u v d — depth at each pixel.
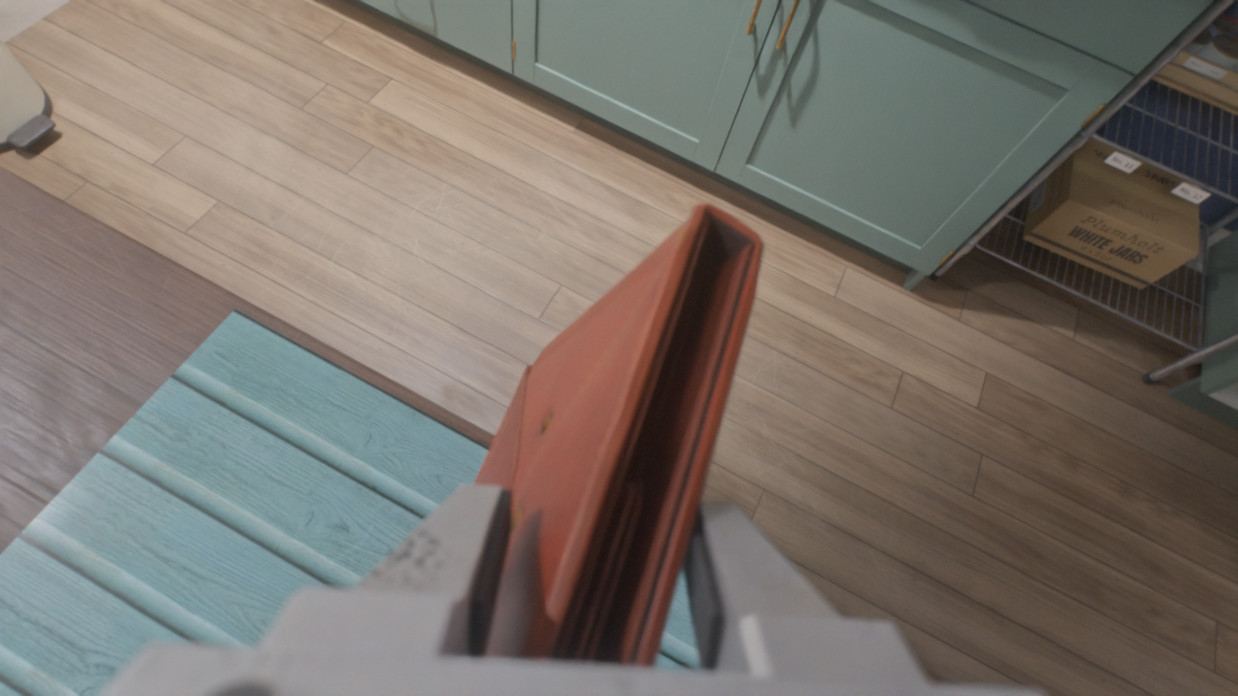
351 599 0.074
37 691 0.321
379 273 1.484
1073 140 1.251
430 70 1.778
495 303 1.491
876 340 1.586
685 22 1.336
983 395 1.558
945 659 1.279
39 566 0.344
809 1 1.179
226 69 1.685
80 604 0.339
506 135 1.713
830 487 1.404
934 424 1.506
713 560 0.098
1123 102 1.160
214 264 1.439
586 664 0.093
